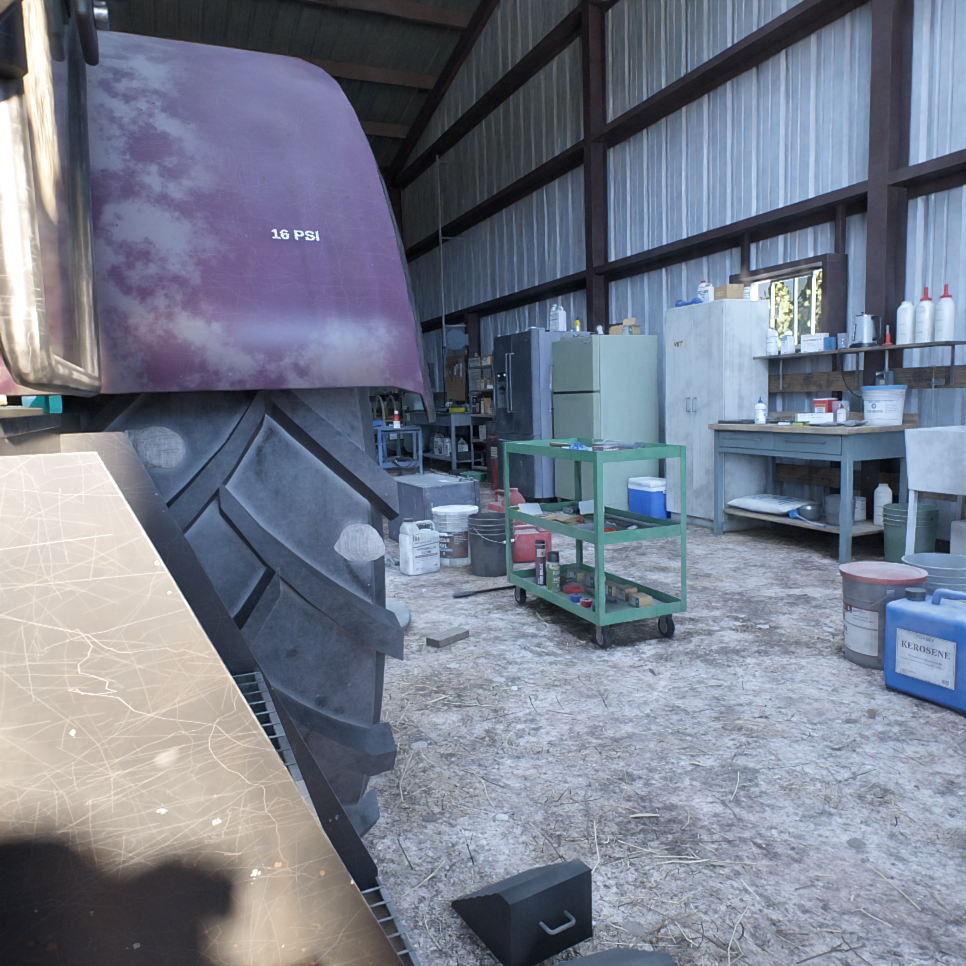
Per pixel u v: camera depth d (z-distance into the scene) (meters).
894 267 5.151
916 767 2.236
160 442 1.047
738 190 6.466
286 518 1.115
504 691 2.913
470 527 4.786
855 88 5.349
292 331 0.962
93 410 1.010
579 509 3.984
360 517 1.177
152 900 0.480
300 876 0.517
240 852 0.499
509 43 10.150
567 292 9.210
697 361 6.101
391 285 1.035
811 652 3.228
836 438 4.742
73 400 1.019
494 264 11.080
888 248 5.112
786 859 1.821
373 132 13.502
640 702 2.768
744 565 4.847
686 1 6.930
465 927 1.624
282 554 1.069
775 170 6.075
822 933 1.572
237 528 1.049
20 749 0.443
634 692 2.862
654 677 3.005
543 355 7.710
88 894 0.465
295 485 1.124
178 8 10.244
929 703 2.677
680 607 3.431
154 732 0.471
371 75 11.929
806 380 5.693
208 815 0.489
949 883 1.715
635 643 3.417
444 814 2.067
